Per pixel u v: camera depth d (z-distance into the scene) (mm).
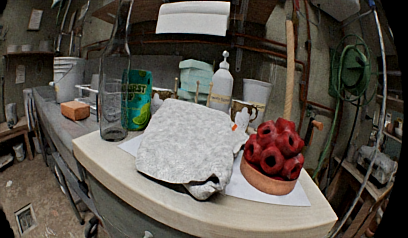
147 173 125
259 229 80
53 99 410
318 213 73
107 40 775
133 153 170
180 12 402
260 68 564
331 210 67
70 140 171
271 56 538
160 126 200
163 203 104
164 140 163
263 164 128
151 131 186
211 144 159
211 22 382
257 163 144
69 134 187
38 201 347
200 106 263
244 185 139
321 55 437
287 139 117
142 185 119
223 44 570
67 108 254
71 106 259
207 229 93
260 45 545
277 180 115
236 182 144
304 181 136
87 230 373
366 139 313
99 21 821
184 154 145
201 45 628
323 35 407
